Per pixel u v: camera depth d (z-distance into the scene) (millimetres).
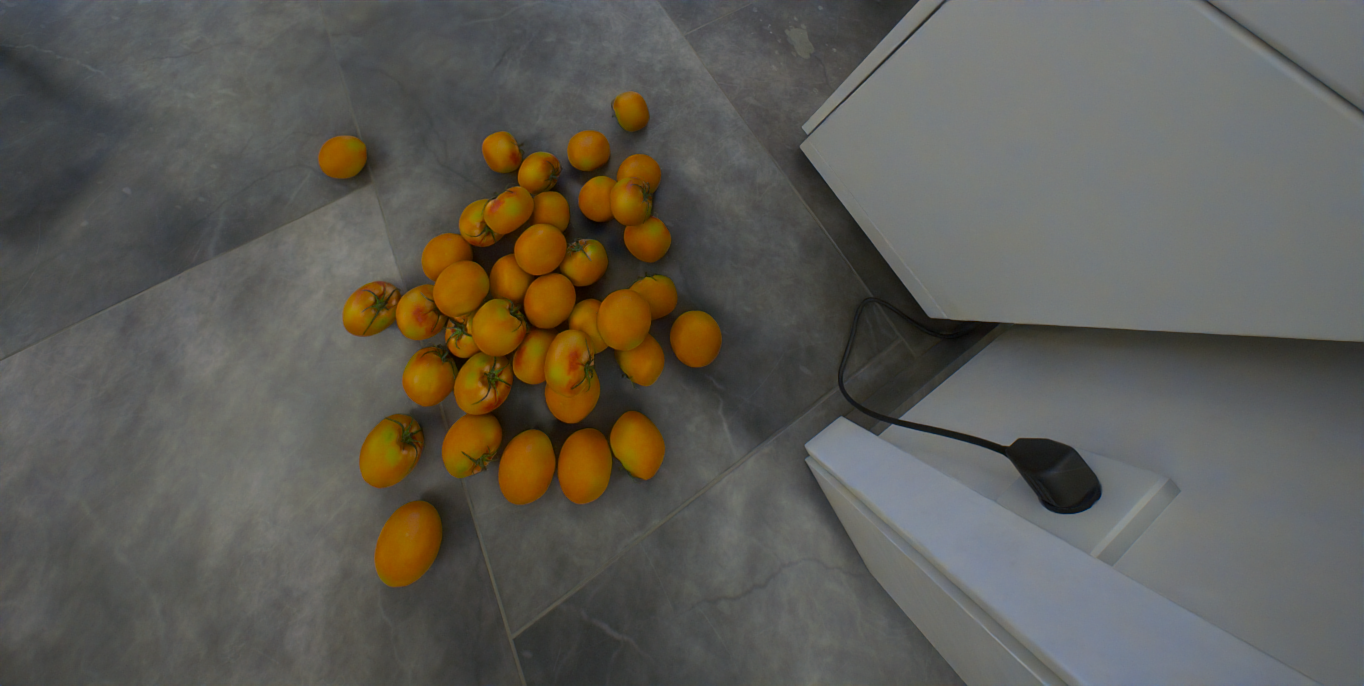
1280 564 225
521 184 678
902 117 499
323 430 578
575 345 527
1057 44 325
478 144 759
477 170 738
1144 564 258
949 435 414
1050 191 382
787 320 644
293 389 598
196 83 804
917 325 635
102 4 880
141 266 664
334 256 674
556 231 610
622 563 525
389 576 475
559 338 538
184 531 532
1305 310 270
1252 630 210
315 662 486
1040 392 438
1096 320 398
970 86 405
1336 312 258
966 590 294
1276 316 283
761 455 573
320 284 657
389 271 666
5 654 485
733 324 640
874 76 510
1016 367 496
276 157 743
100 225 690
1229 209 280
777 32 872
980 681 330
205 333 626
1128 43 288
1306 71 230
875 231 655
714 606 510
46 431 574
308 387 599
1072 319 420
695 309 648
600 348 581
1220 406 320
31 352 613
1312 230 252
